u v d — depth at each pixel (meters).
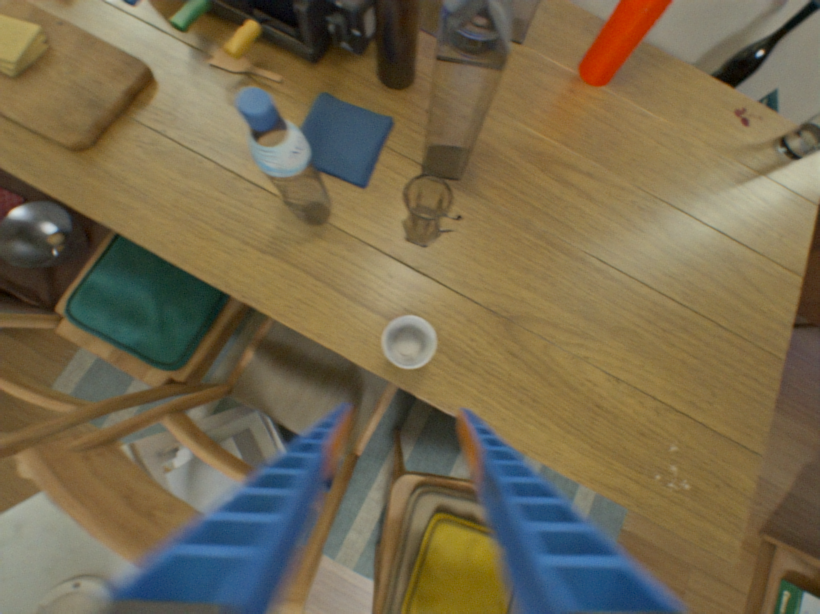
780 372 0.473
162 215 0.434
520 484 0.102
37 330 1.066
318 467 0.111
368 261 0.448
